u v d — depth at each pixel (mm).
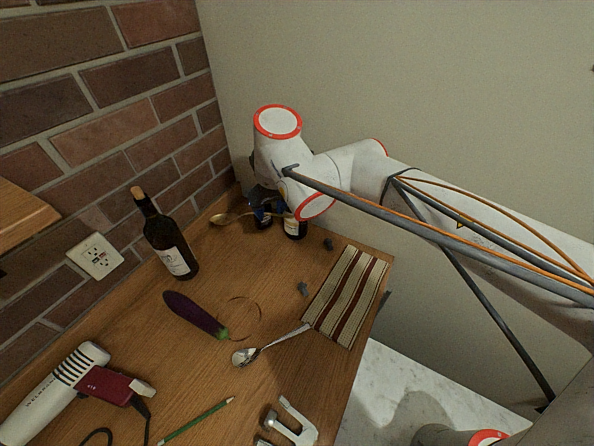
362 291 701
